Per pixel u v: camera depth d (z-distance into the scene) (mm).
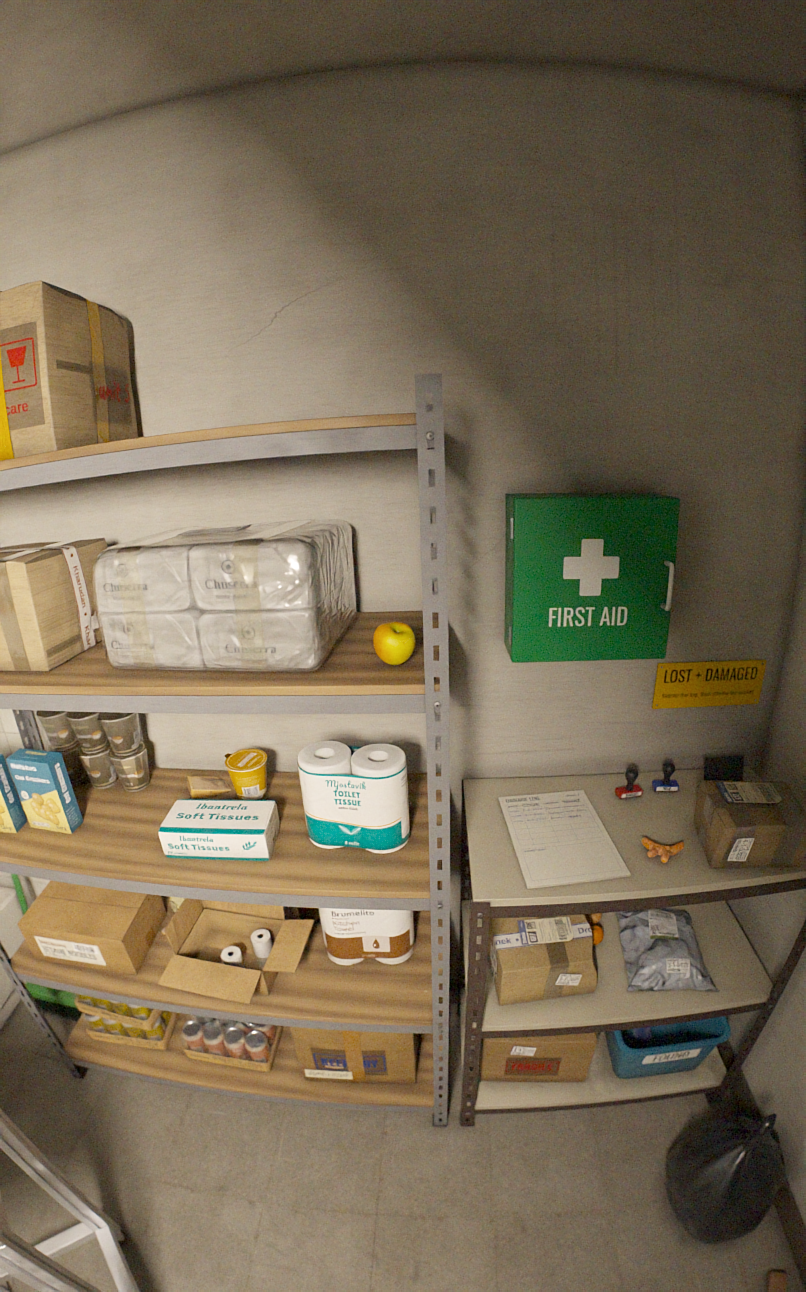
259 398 1101
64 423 812
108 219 976
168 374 1090
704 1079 1187
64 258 1005
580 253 967
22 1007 1544
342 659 935
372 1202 1049
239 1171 1115
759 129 830
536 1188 1058
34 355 744
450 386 1075
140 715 1367
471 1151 1174
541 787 1284
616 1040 1191
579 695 1279
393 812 1030
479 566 1194
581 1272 839
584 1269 844
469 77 852
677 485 1108
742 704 1264
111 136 908
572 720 1301
